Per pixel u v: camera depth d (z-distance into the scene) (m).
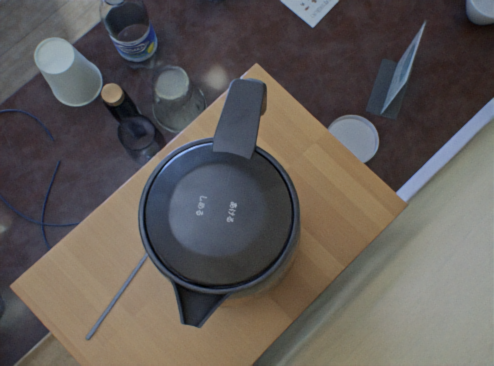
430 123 0.965
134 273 0.589
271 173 0.341
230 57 0.992
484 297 0.271
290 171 0.613
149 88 0.981
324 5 1.011
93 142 0.961
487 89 0.977
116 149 0.958
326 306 0.691
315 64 0.989
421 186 0.977
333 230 0.600
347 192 0.608
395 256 0.577
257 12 1.010
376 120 0.967
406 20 1.005
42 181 0.947
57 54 0.884
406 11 1.008
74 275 0.591
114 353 0.574
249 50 0.995
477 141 0.862
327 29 1.002
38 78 0.985
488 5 1.002
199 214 0.328
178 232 0.328
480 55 0.990
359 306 0.510
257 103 0.349
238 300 0.392
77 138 0.962
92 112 0.972
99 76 0.978
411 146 0.957
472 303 0.277
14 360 0.887
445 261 0.390
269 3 1.013
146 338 0.577
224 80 0.983
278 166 0.350
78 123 0.968
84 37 1.001
